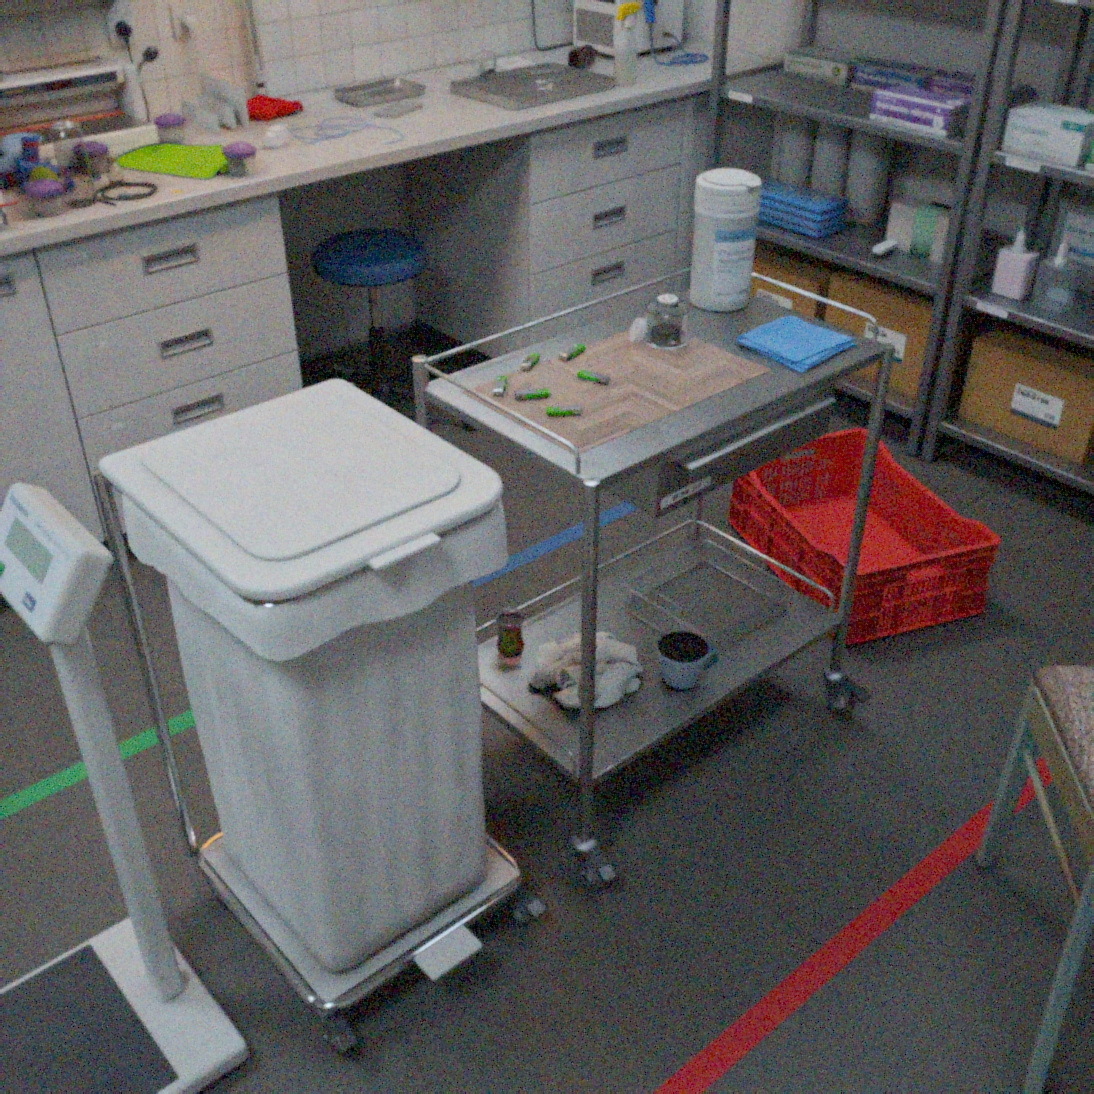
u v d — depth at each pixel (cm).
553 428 190.6
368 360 411.8
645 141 366.0
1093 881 174.4
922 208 342.1
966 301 322.6
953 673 272.5
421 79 368.4
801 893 220.6
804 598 256.0
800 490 327.9
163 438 175.2
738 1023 198.2
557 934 213.2
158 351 288.8
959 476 345.6
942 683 269.6
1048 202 337.4
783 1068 191.5
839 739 254.6
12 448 275.0
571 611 252.5
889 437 365.1
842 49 372.8
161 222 275.8
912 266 340.4
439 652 173.9
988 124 299.4
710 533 321.2
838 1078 190.0
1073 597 296.5
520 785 243.8
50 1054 187.5
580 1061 192.7
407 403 385.3
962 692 267.1
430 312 408.2
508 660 239.1
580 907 218.2
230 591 148.8
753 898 219.7
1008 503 333.2
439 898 200.5
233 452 170.2
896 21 355.6
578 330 222.7
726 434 195.3
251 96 345.0
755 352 214.3
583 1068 191.6
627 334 220.9
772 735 255.7
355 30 357.7
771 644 243.0
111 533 176.5
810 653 278.7
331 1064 192.4
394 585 156.2
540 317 368.1
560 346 216.8
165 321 286.7
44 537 146.9
